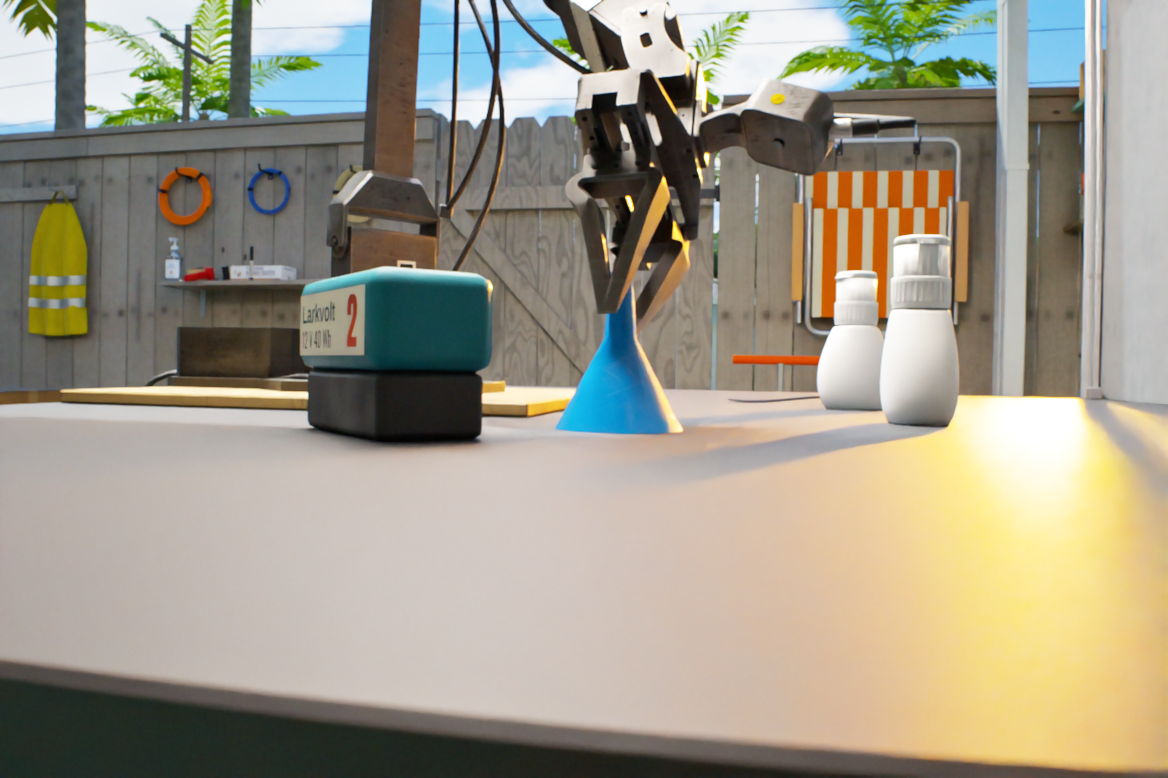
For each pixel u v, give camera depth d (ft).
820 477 0.934
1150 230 3.894
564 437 1.414
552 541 0.567
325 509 0.673
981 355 10.754
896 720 0.280
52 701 0.308
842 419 2.093
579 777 0.270
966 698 0.299
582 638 0.364
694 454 1.167
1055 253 10.561
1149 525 0.652
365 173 2.545
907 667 0.332
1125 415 2.561
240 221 12.696
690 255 11.535
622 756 0.267
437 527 0.609
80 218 13.240
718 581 0.467
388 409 1.260
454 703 0.290
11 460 0.940
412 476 0.884
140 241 13.037
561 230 11.867
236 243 12.714
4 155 13.432
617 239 1.798
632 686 0.309
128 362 13.112
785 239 11.194
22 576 0.440
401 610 0.400
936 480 0.921
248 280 11.957
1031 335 10.633
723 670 0.327
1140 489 0.863
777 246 11.215
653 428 1.531
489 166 12.049
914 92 10.750
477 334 1.321
